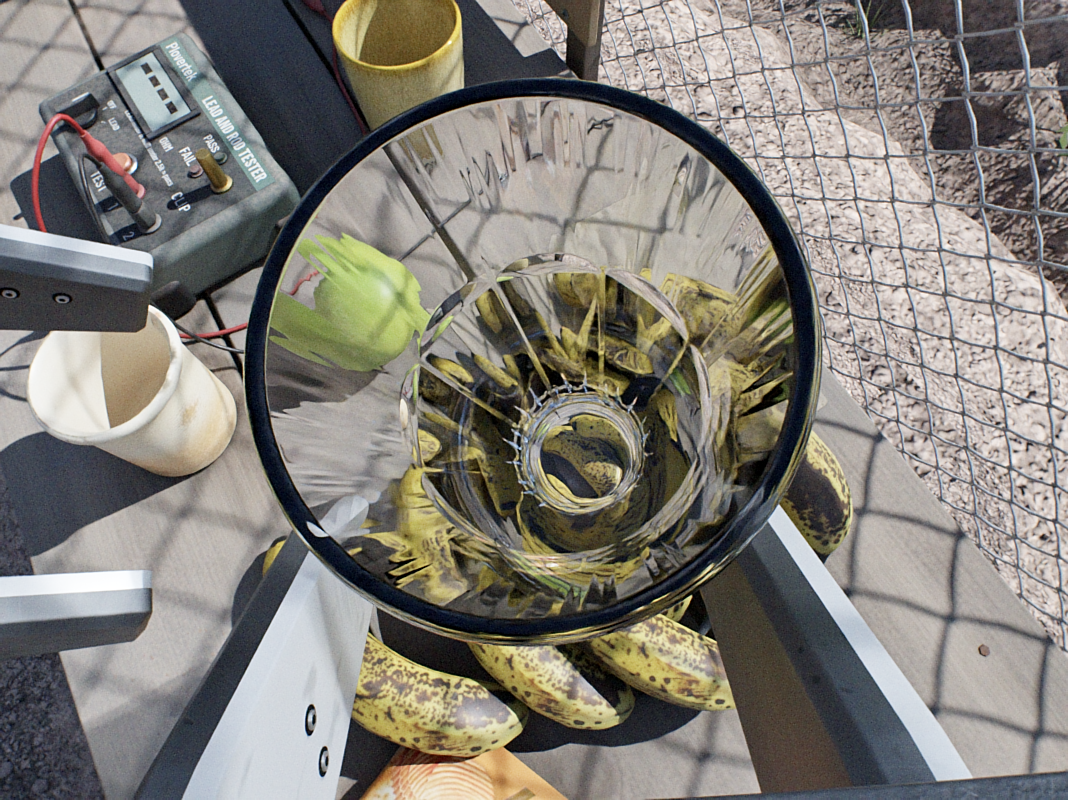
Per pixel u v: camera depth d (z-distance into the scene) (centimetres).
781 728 7.4
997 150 54.5
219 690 6.9
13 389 45.1
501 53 54.7
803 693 6.6
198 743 6.2
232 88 54.5
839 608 7.4
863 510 40.0
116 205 43.6
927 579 38.3
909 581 38.3
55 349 35.9
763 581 8.1
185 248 42.6
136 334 38.6
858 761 5.7
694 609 38.7
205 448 40.5
